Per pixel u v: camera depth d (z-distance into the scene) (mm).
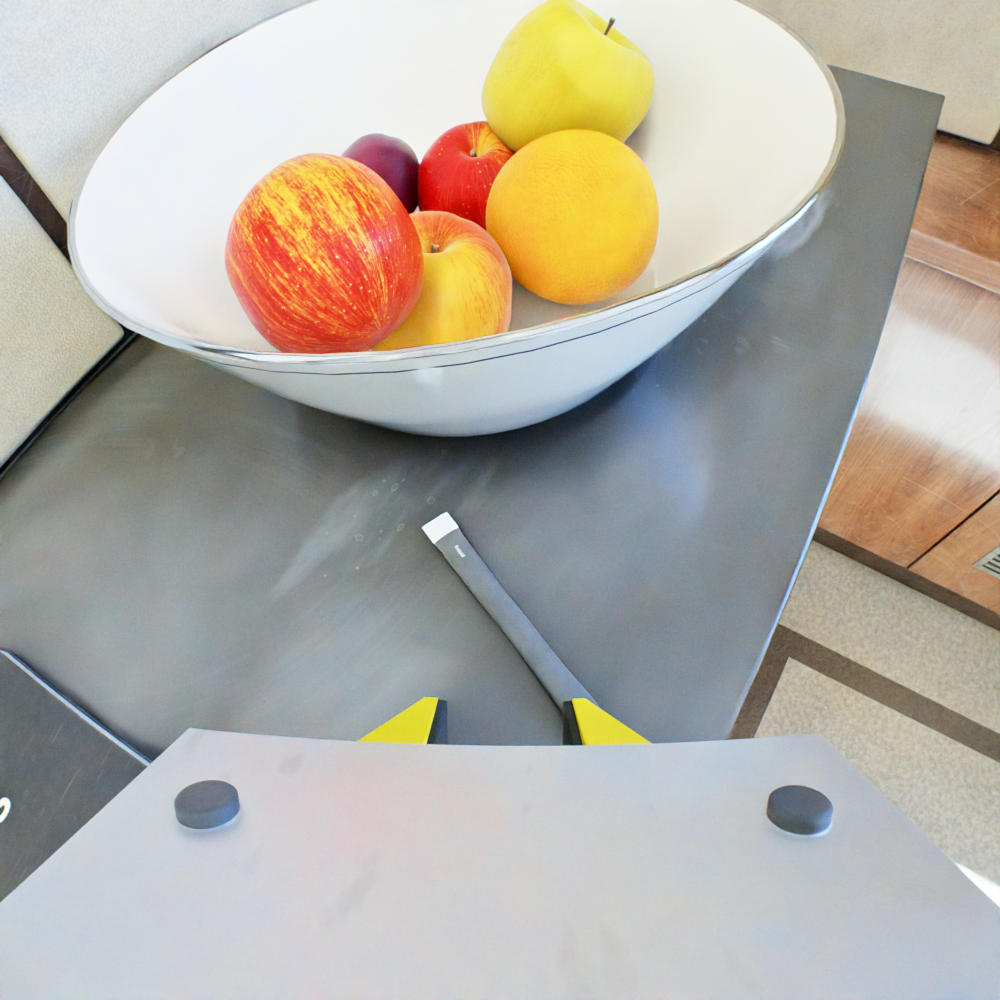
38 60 216
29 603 248
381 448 269
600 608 222
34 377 280
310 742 64
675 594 222
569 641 217
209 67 259
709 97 252
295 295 170
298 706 215
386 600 233
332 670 221
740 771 58
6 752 201
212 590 243
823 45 594
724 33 235
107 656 232
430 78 314
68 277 274
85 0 220
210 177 268
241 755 60
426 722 115
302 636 229
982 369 592
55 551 261
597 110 237
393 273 181
